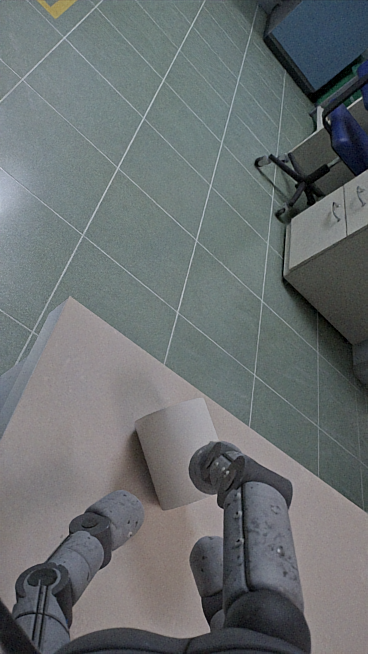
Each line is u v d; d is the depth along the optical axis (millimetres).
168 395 315
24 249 1299
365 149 2448
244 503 138
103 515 200
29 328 1211
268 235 2386
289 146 3137
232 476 154
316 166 3047
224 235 2081
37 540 220
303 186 2614
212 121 2463
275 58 3732
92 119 1750
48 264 1336
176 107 2248
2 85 1494
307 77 3762
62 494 237
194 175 2109
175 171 2010
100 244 1515
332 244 2096
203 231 1974
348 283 2229
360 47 3554
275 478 152
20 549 213
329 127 2413
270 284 2195
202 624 263
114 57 2036
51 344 268
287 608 106
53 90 1660
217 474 170
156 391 309
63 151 1569
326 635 329
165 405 310
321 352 2278
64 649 98
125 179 1744
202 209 2040
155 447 259
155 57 2303
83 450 255
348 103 3886
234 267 2032
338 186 3117
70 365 271
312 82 3782
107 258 1511
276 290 2212
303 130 3490
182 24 2701
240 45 3265
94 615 224
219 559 208
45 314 1262
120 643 96
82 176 1585
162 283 1653
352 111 2773
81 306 294
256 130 2841
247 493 142
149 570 254
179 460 253
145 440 264
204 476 186
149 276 1619
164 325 1572
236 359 1777
